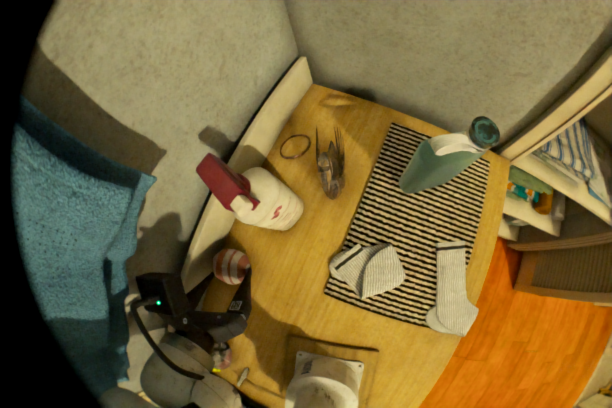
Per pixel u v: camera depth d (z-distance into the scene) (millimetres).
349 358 300
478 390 824
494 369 880
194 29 182
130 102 140
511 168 636
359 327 330
